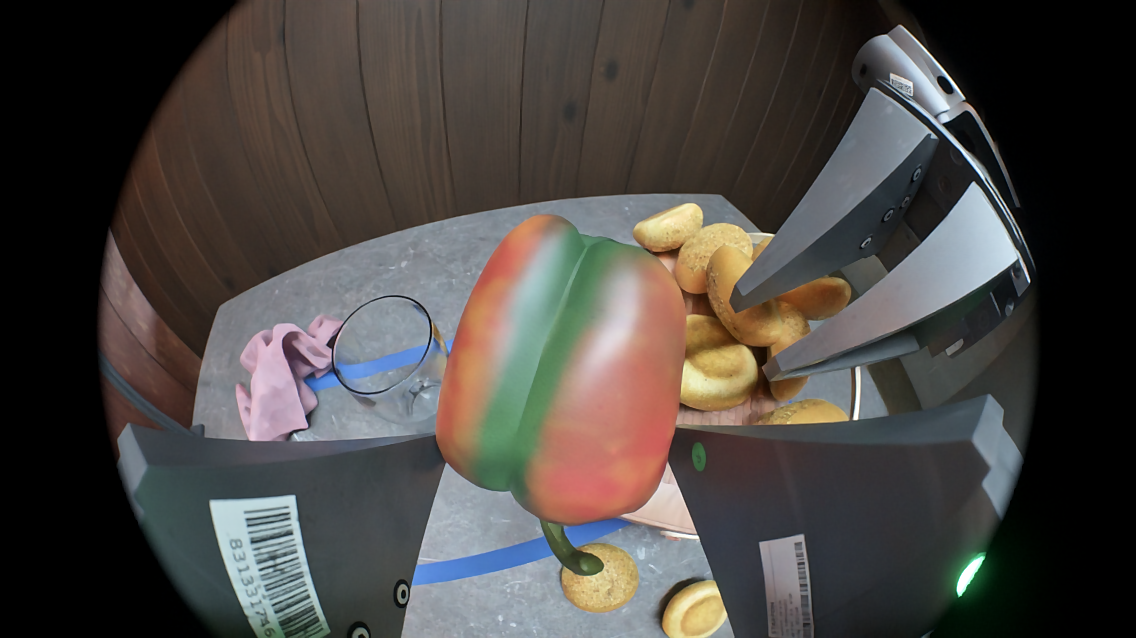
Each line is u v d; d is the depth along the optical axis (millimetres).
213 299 487
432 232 467
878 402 357
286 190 457
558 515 62
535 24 399
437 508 240
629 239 502
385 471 52
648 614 193
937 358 1161
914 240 52
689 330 183
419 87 444
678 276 238
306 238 598
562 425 60
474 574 207
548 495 61
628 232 514
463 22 345
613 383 60
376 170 567
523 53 465
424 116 512
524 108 591
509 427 66
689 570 222
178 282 320
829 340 55
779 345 162
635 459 61
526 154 708
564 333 65
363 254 425
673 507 152
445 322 365
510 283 67
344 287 381
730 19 405
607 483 60
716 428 68
